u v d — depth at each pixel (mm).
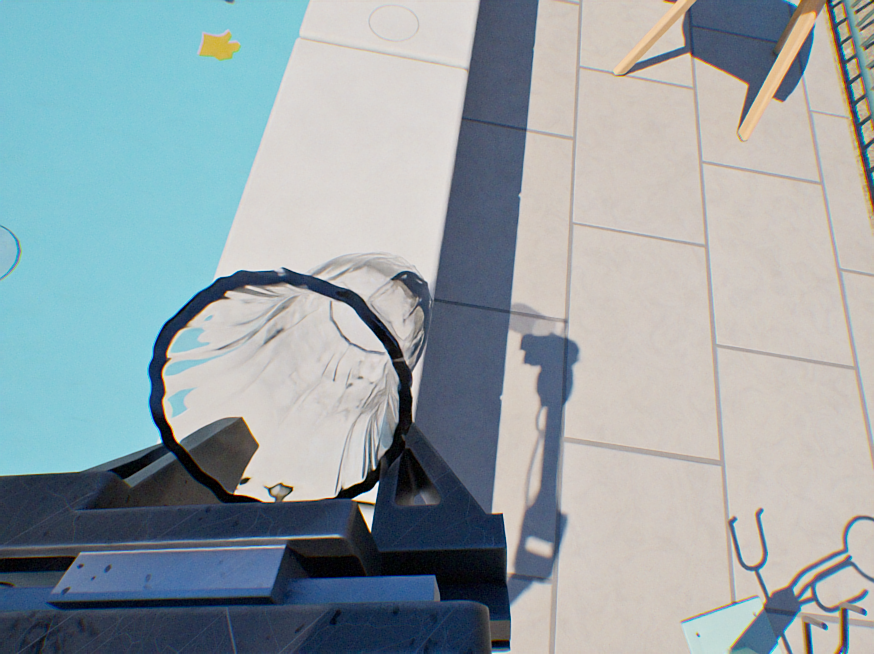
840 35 1448
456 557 89
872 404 1023
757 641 833
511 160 1152
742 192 1191
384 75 533
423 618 56
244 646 55
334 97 515
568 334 1009
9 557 74
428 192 485
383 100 521
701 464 938
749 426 976
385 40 553
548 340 997
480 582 98
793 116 1304
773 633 840
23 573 78
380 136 503
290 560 70
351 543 68
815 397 1015
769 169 1229
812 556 899
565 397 960
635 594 844
